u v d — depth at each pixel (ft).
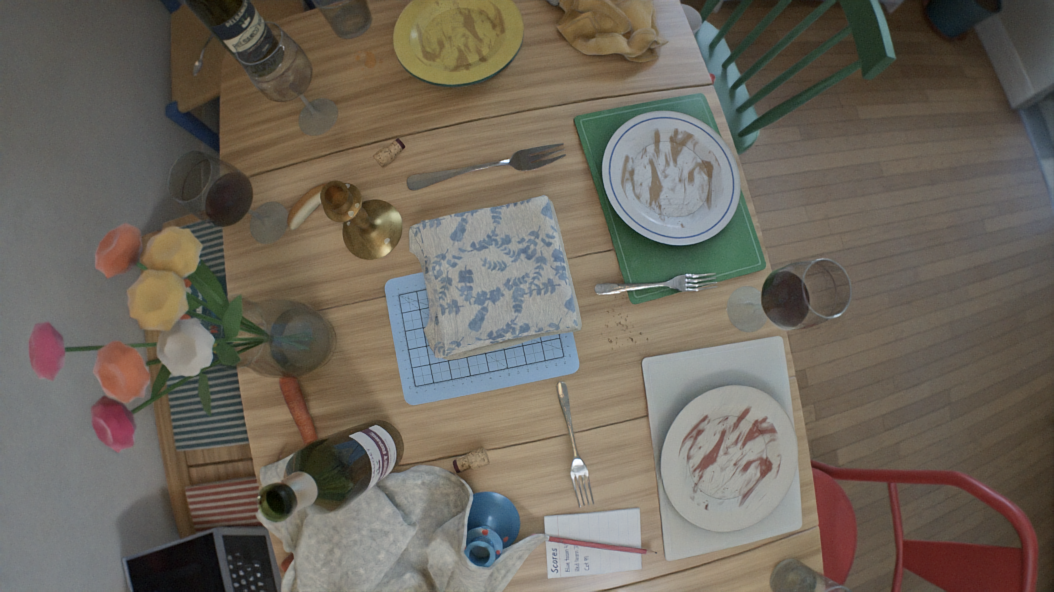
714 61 3.361
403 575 1.908
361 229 2.113
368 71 2.316
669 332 2.149
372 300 2.172
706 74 2.308
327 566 1.854
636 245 2.176
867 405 4.501
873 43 2.023
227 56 2.348
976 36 5.119
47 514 1.922
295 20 2.370
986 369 4.528
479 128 2.269
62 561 1.915
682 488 1.988
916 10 5.141
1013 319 4.599
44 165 2.308
